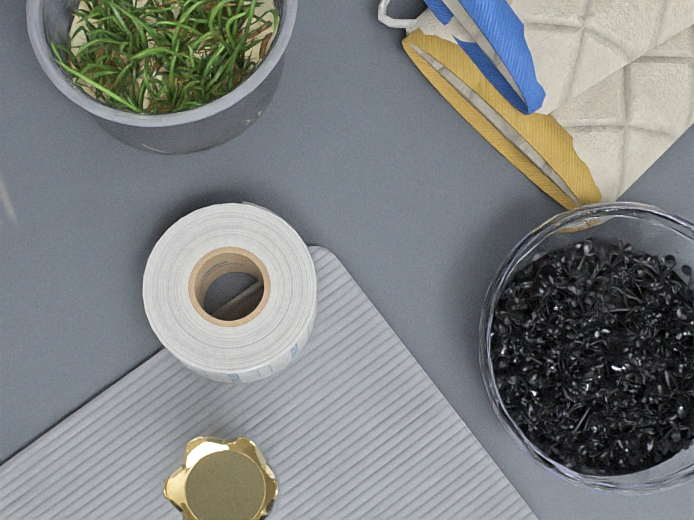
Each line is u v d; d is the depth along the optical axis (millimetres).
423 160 437
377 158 437
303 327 384
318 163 436
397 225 431
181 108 394
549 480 411
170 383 411
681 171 438
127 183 433
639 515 408
